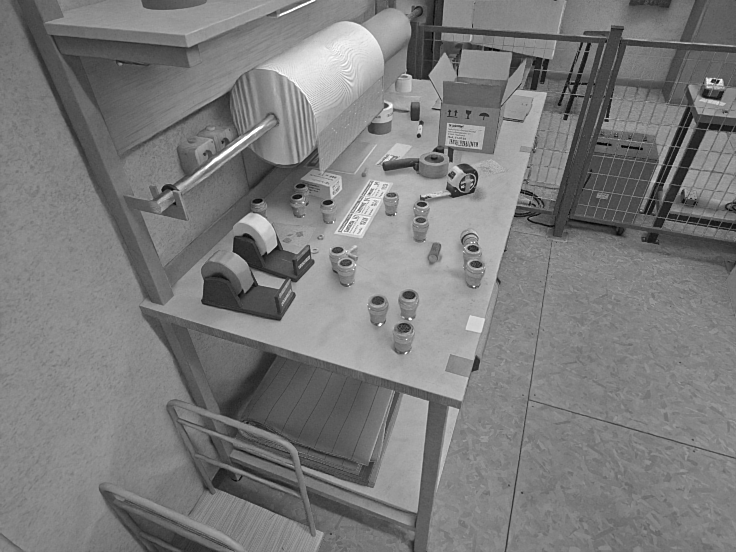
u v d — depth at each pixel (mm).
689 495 1654
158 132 1040
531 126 1899
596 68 2228
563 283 2519
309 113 1149
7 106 775
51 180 873
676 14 4306
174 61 702
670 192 2559
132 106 960
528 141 1794
